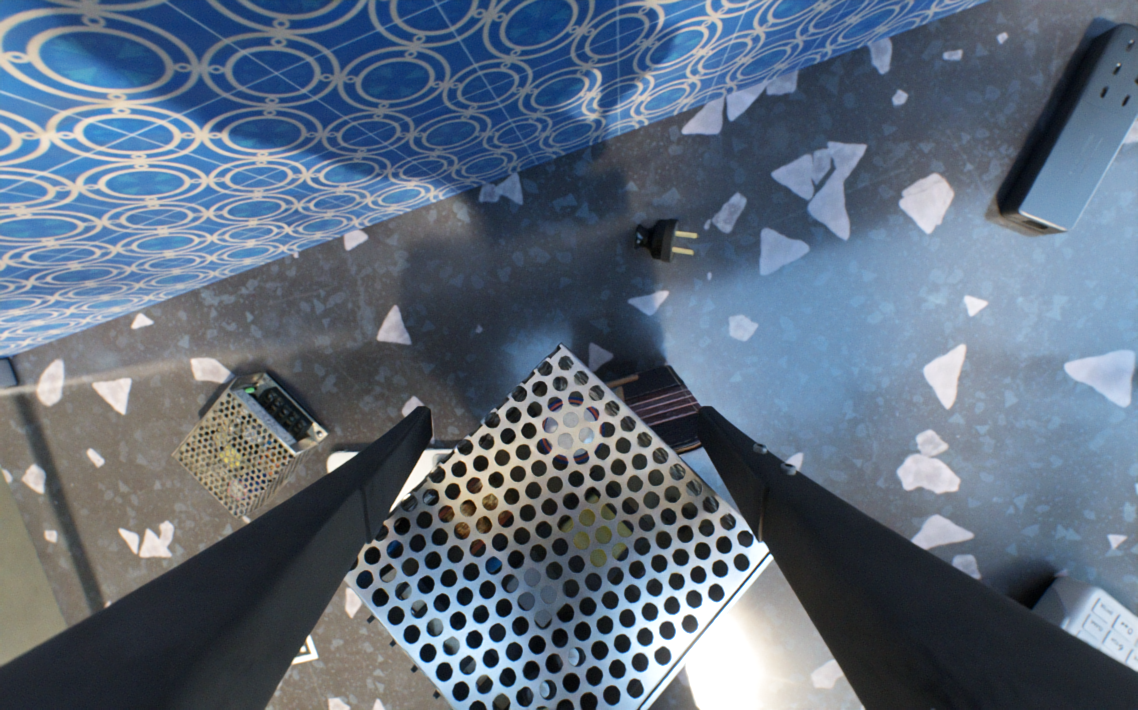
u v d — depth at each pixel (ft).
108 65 0.507
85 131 0.596
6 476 1.566
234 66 0.565
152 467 1.497
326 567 0.283
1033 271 1.149
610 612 0.396
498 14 0.619
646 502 0.511
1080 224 1.126
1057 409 1.177
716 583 0.433
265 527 0.280
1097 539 1.201
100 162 0.668
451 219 1.298
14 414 1.534
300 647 0.257
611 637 0.392
